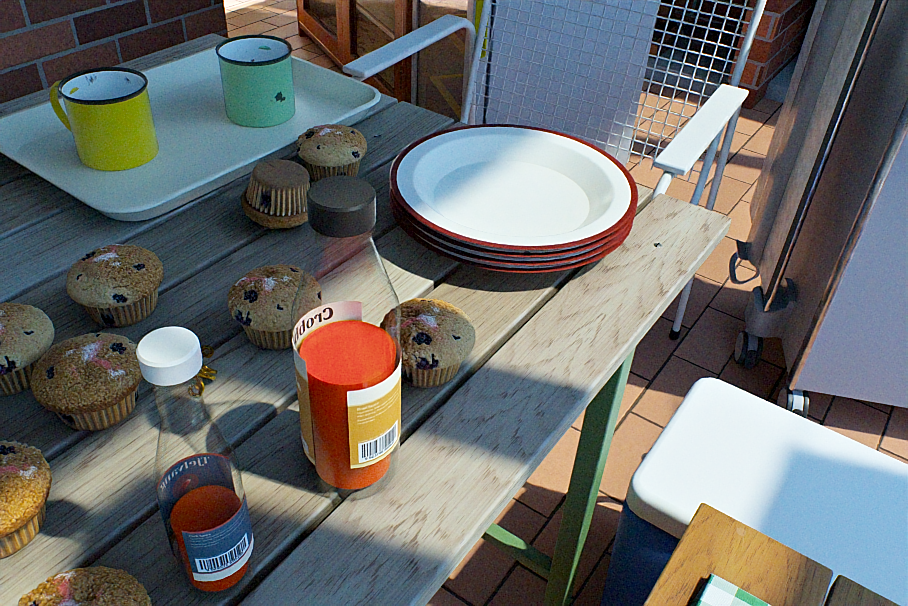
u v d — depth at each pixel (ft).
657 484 3.363
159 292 2.244
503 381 2.016
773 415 3.722
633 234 2.591
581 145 2.718
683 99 9.478
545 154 2.734
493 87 5.373
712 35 9.848
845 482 3.424
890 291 4.597
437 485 1.746
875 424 5.356
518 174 2.679
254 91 2.930
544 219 2.463
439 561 1.596
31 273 2.267
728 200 7.634
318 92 3.295
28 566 1.541
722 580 2.629
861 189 4.483
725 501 3.310
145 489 1.698
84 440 1.795
